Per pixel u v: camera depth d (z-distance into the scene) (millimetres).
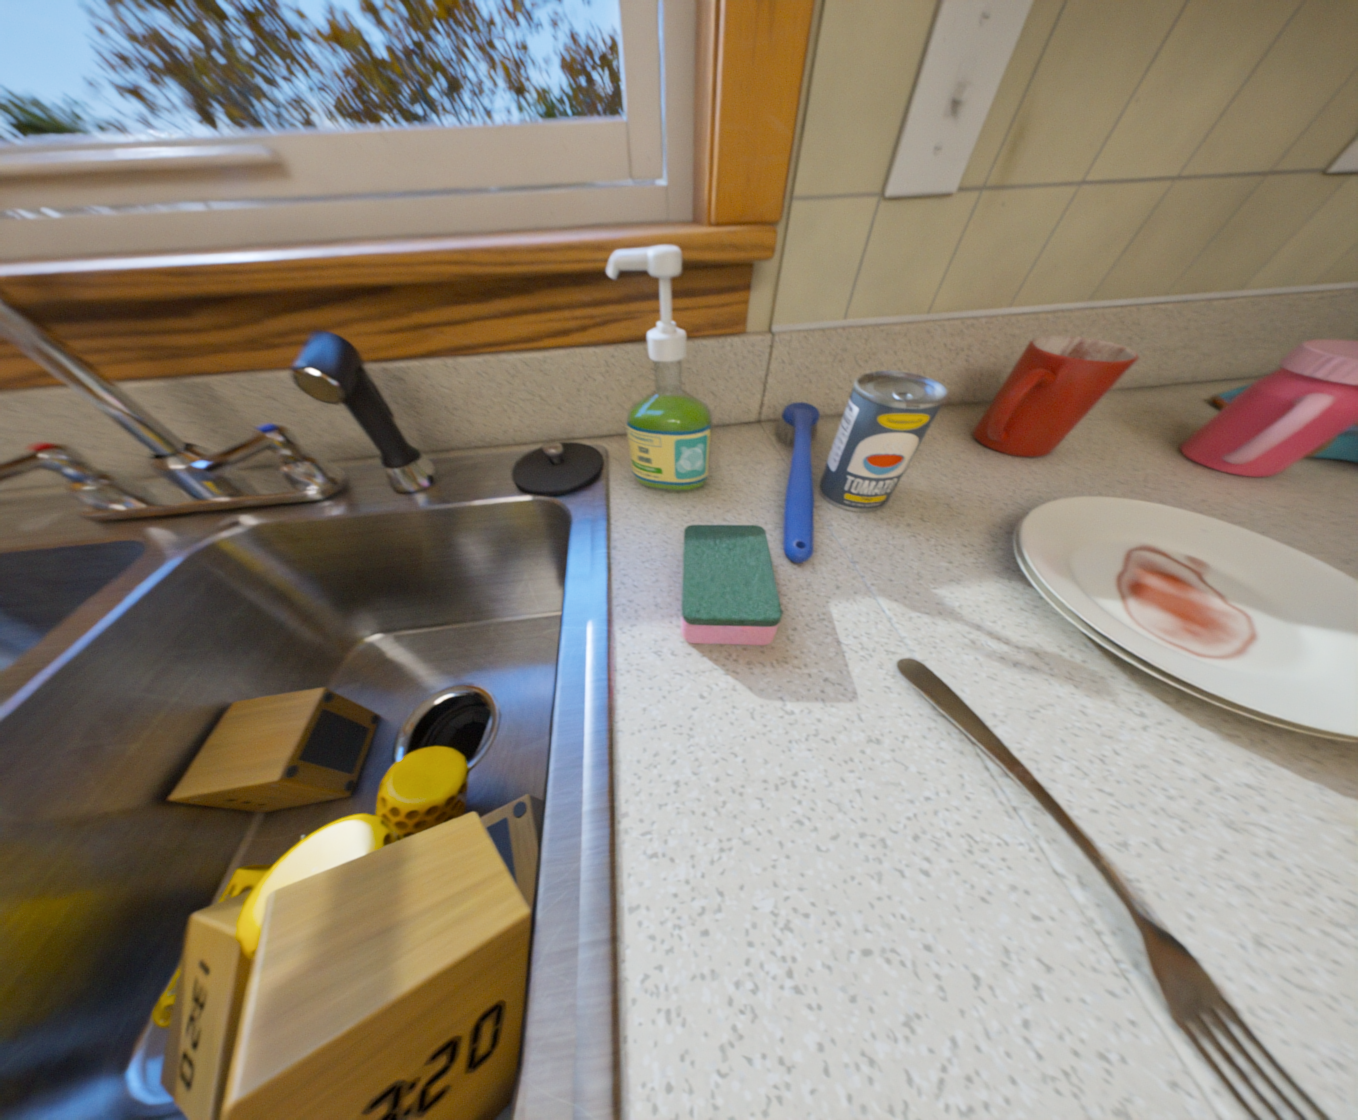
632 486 371
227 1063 178
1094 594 244
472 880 163
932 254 353
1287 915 147
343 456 423
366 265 285
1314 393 295
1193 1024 129
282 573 382
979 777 183
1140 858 160
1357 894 150
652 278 337
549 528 389
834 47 254
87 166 293
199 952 208
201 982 200
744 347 386
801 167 297
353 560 390
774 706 212
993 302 393
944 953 143
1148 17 261
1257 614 229
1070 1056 125
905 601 260
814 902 154
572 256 296
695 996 137
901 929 148
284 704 330
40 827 230
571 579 282
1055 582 239
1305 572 238
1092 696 209
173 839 287
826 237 333
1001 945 144
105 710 263
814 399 441
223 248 336
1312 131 319
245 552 354
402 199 336
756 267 351
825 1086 123
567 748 197
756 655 235
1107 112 295
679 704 214
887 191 311
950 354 419
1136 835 166
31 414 353
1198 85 289
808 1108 120
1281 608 231
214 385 353
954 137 291
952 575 275
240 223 335
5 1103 204
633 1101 122
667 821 175
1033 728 198
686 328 372
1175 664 199
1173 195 341
